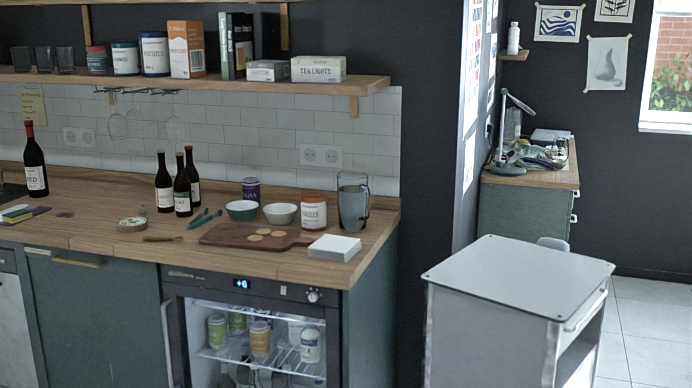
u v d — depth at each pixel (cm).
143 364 209.3
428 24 205.5
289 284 181.5
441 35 205.2
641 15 343.0
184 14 233.1
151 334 203.3
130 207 230.5
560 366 184.9
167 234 203.7
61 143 268.4
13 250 214.0
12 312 223.4
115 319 207.5
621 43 350.2
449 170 217.3
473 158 265.5
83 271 206.0
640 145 362.3
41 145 272.3
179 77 211.0
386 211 224.9
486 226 298.1
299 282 177.0
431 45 207.1
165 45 214.0
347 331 178.9
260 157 239.3
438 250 227.1
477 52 245.7
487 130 302.9
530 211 289.3
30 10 254.8
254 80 202.0
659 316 336.8
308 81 198.1
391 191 226.2
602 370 288.0
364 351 197.9
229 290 189.0
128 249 193.6
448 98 210.3
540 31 362.1
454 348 181.9
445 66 207.6
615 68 354.9
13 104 270.9
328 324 181.8
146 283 197.8
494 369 174.8
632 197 371.9
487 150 328.3
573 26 355.6
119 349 210.9
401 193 225.4
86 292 208.3
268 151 237.4
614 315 338.4
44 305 216.6
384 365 228.1
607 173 372.7
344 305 176.8
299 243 192.6
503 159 319.7
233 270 183.1
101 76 218.9
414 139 218.1
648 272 380.0
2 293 222.3
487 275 182.9
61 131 266.5
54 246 203.3
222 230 202.5
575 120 370.0
